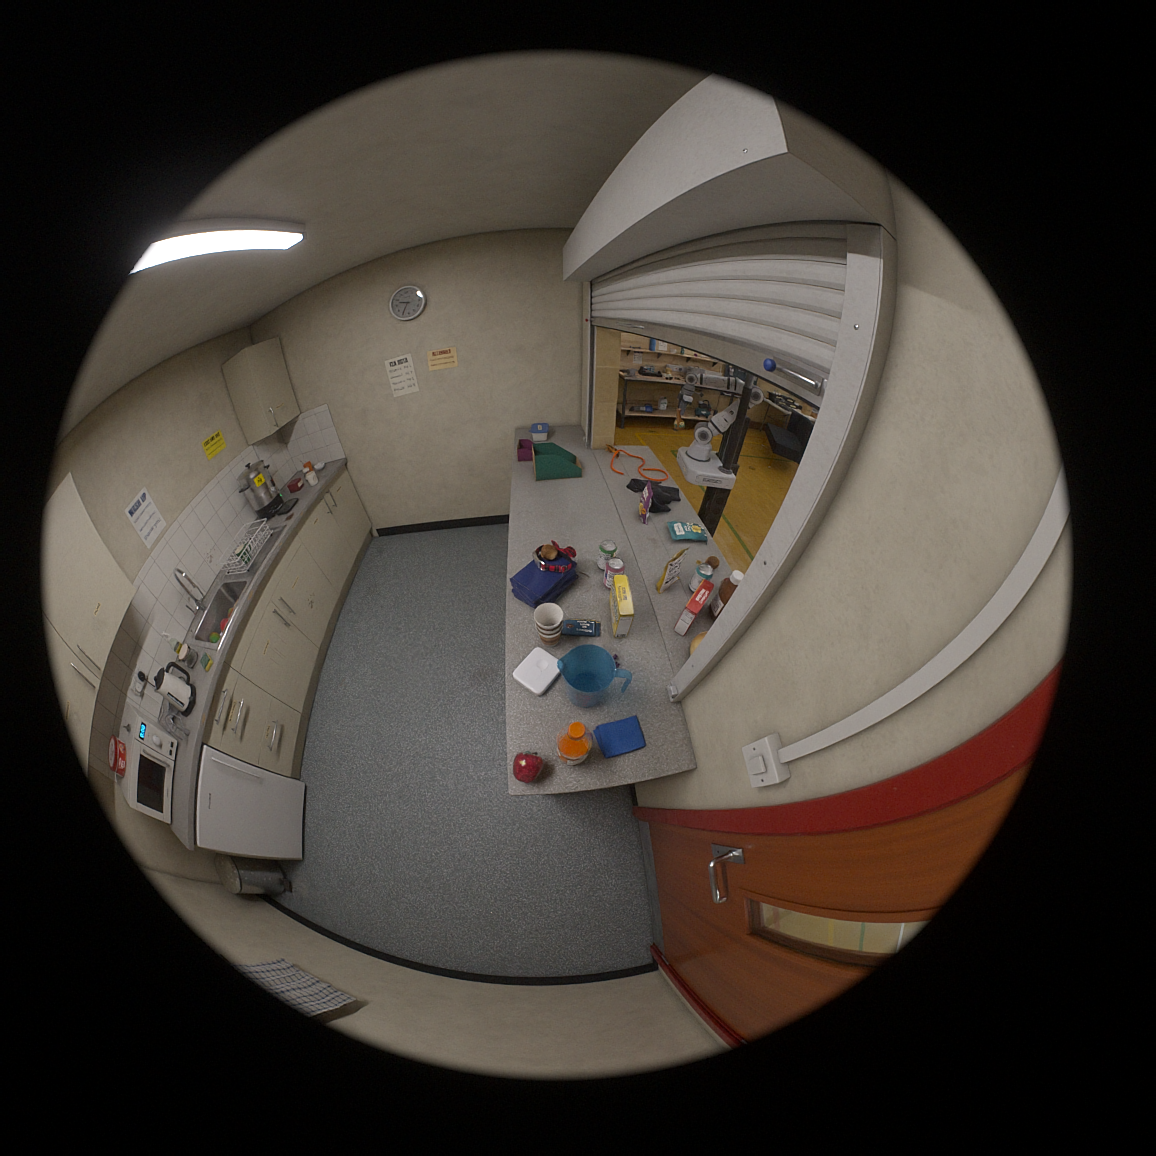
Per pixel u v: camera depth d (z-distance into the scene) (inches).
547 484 60.59
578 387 75.52
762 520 110.18
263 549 50.58
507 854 40.47
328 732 54.86
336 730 55.66
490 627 78.86
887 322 3.67
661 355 156.22
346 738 54.71
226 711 28.88
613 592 36.34
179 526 31.05
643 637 36.22
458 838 42.16
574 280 42.12
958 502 3.42
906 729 5.06
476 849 40.78
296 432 69.19
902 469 5.98
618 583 35.51
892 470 6.53
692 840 22.94
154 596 22.53
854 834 5.37
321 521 71.09
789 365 10.07
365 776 48.98
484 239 42.00
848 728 8.20
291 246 12.62
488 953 22.07
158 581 24.11
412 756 54.16
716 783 20.55
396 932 21.96
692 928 15.26
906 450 5.53
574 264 30.93
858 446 8.14
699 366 160.42
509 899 32.95
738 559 94.49
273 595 50.15
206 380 29.67
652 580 42.57
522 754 24.77
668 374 153.37
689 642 35.33
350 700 61.93
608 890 34.27
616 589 34.90
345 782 46.85
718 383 50.77
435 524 105.71
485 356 66.48
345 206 11.97
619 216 12.38
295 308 40.80
